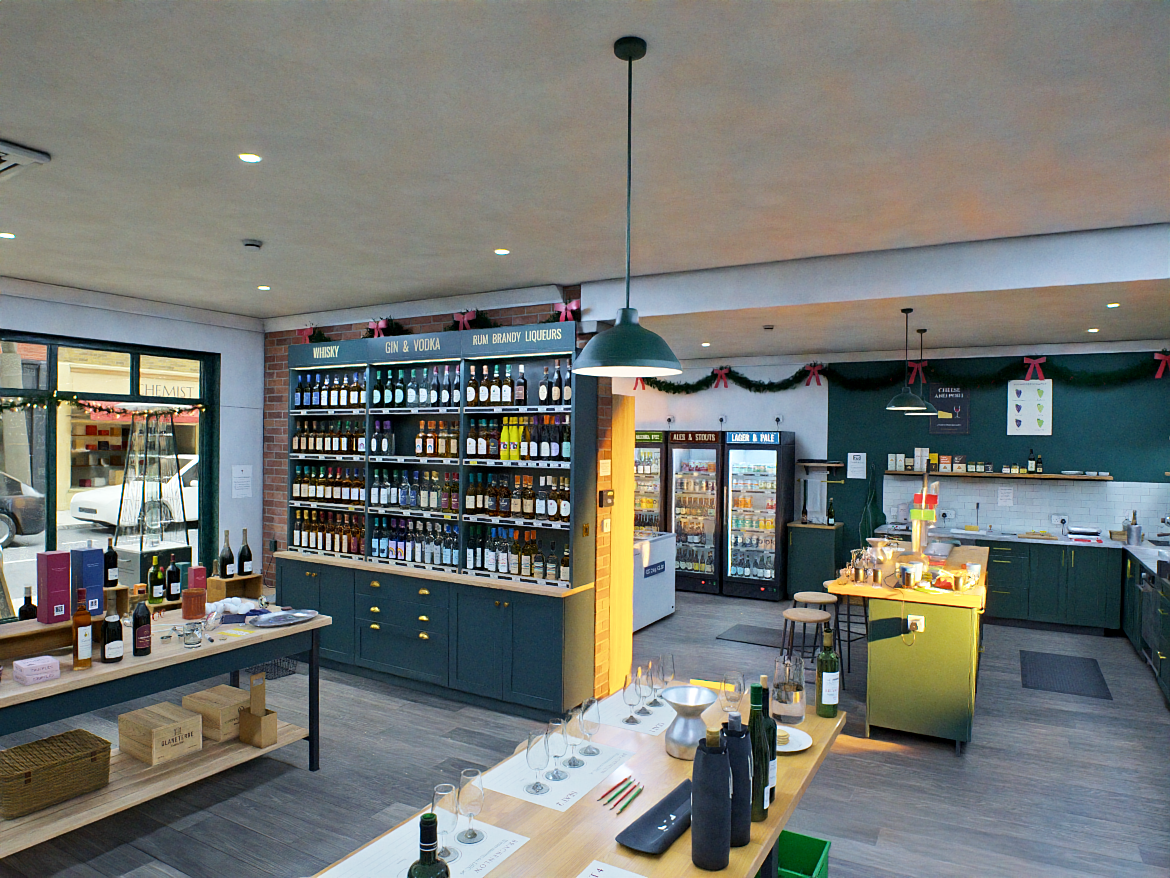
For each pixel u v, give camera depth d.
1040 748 4.410
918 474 8.389
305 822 3.490
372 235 3.928
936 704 4.365
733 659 6.279
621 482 5.393
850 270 4.178
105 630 3.148
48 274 4.875
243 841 3.303
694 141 2.642
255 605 4.320
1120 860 3.174
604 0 1.786
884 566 5.441
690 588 9.043
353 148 2.734
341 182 3.105
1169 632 5.020
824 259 4.251
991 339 7.456
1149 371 7.210
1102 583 6.975
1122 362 7.401
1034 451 7.803
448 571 5.327
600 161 2.849
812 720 2.479
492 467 5.483
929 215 3.441
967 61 2.030
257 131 2.576
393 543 5.642
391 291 5.441
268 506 6.829
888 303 4.240
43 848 3.168
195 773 3.525
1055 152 2.648
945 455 8.246
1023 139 2.544
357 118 2.473
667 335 7.566
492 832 1.743
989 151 2.662
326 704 5.076
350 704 5.087
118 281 5.109
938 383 8.272
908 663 4.447
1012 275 3.767
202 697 4.060
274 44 1.993
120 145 2.688
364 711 4.961
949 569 5.323
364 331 6.201
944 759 4.270
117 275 4.915
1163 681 5.149
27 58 2.039
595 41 1.976
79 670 3.042
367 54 2.050
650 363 1.858
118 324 5.701
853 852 3.285
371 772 4.046
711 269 4.597
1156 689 5.461
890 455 8.373
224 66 2.111
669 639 6.903
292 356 6.182
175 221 3.668
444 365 5.719
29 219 3.611
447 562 5.365
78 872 3.003
